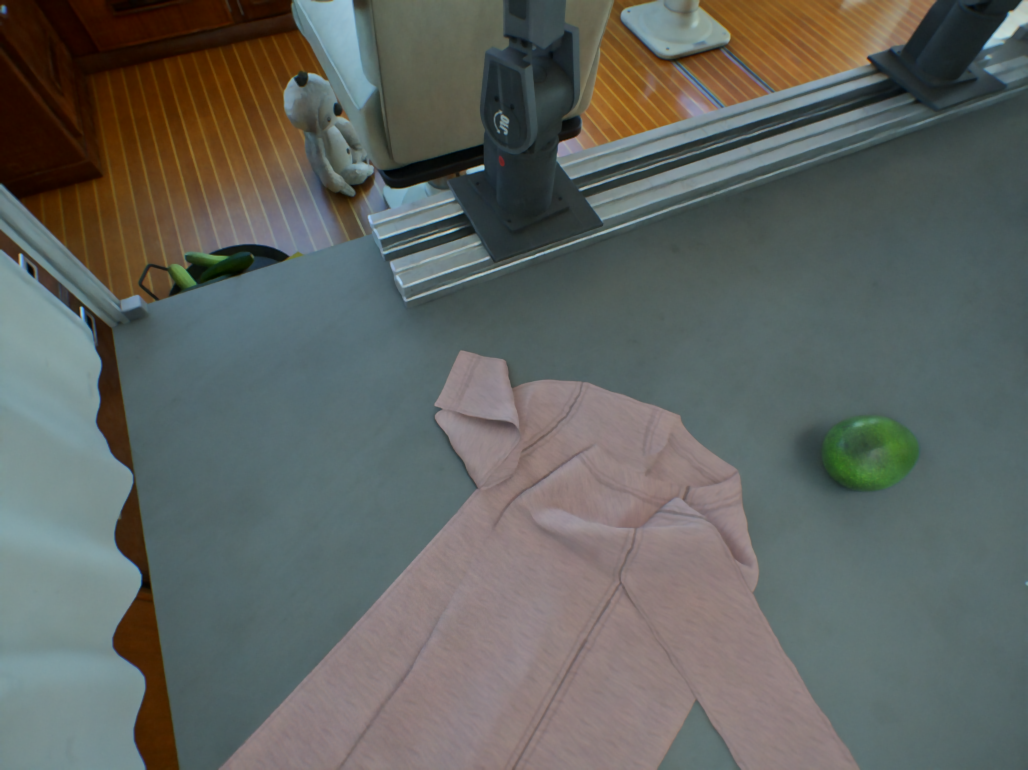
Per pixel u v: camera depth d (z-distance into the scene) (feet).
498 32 3.163
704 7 8.280
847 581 1.549
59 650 1.222
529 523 1.582
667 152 2.264
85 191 6.054
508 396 1.728
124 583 1.432
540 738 1.342
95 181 6.134
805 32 8.020
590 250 2.129
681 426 1.766
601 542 1.465
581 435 1.735
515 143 1.660
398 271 1.893
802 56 7.714
